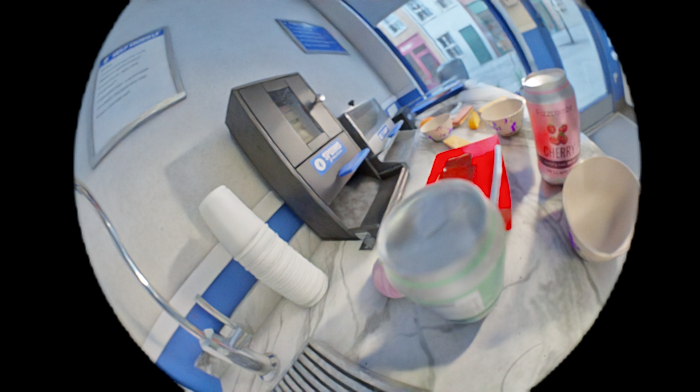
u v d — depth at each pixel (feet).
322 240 1.201
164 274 0.318
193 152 0.740
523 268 0.234
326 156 1.013
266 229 0.654
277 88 0.900
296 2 2.498
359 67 3.129
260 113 0.768
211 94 0.908
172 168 0.594
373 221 0.931
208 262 0.582
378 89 3.342
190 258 0.518
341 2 2.821
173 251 0.443
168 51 0.488
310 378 0.182
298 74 1.086
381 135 1.550
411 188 1.049
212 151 0.855
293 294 0.592
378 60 3.527
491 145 0.599
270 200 1.053
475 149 0.673
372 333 0.362
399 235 0.240
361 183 1.308
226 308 0.525
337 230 0.953
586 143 0.186
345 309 0.521
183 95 0.679
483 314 0.185
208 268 0.564
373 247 0.793
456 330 0.230
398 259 0.199
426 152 1.341
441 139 1.307
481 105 1.299
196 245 0.586
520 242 0.303
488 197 0.424
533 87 0.238
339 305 0.557
